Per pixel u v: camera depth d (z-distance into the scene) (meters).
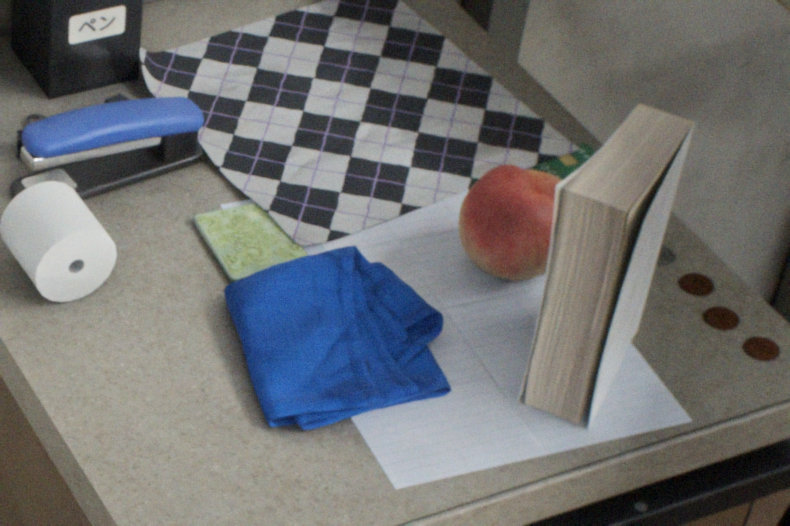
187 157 1.536
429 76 1.636
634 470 1.340
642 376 1.385
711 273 1.468
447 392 1.363
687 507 1.401
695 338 1.416
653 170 1.264
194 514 1.279
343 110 1.598
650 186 1.259
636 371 1.389
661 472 1.355
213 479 1.302
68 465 1.329
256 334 1.375
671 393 1.374
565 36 1.956
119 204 1.505
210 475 1.304
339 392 1.343
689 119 2.110
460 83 1.630
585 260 1.270
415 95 1.616
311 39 1.669
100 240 1.399
